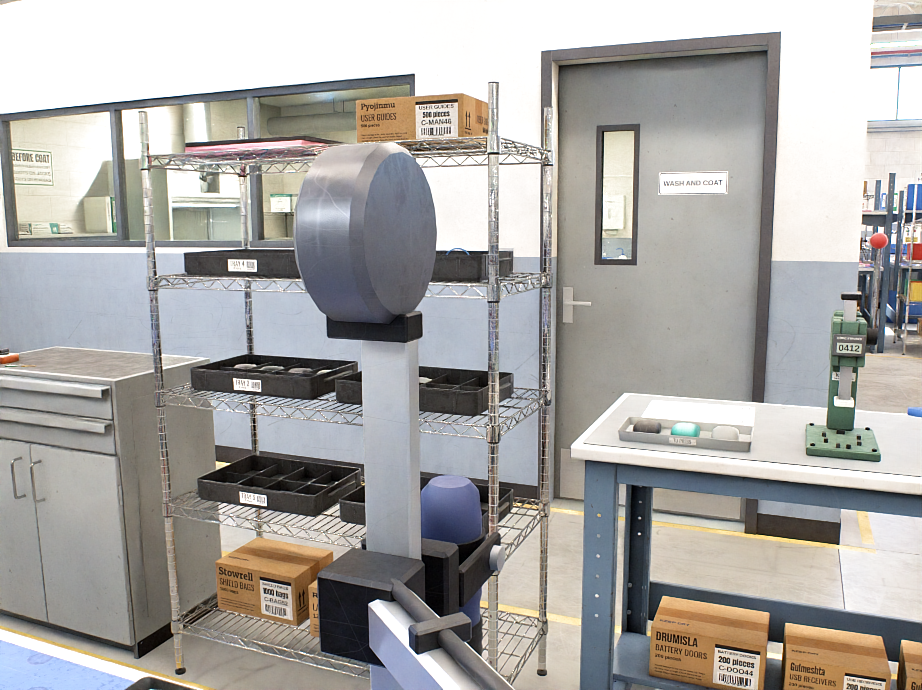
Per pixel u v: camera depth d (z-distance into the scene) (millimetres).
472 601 437
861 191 3203
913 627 2161
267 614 2454
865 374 7218
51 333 5119
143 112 2215
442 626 303
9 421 2627
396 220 331
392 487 369
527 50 3652
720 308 3596
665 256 3658
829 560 3275
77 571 2580
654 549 3416
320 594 354
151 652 2605
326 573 353
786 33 3224
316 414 4398
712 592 2368
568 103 3728
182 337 4692
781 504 3505
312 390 2224
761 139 3426
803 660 2028
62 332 5078
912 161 12096
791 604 2283
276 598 2431
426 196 356
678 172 3581
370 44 3952
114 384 2418
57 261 5006
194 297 4613
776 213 3341
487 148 1833
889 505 1637
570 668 2506
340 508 2233
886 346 8806
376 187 314
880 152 12251
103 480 2469
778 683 2151
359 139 2091
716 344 3626
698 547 3430
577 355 3889
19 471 2620
